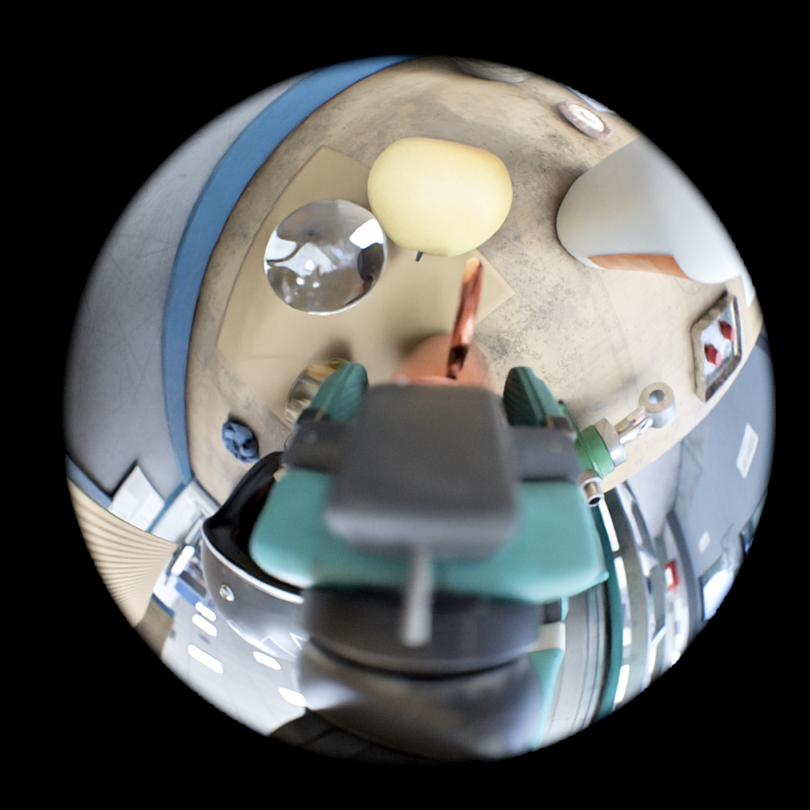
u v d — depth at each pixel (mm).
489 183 67
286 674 2083
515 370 114
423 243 103
